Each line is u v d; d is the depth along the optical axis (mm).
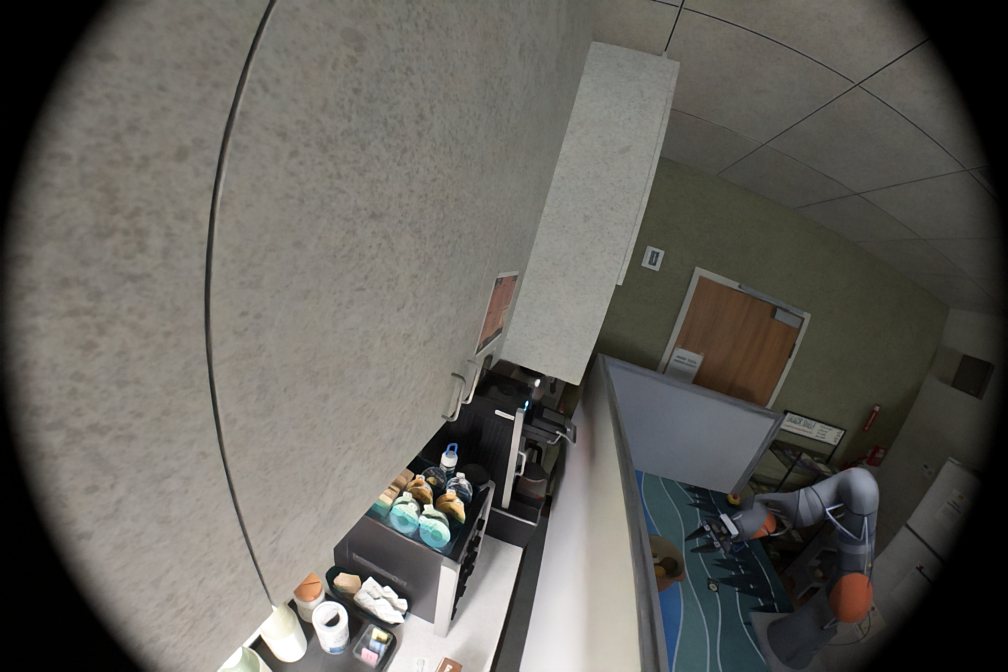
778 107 768
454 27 213
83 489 55
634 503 567
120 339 75
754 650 579
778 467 1774
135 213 71
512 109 420
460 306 508
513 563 896
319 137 149
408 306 335
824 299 1532
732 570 977
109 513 66
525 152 567
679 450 1621
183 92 70
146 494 87
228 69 83
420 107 225
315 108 137
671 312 1843
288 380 187
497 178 470
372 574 626
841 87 506
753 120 923
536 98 509
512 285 885
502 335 1003
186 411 112
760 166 1238
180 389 108
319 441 238
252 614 162
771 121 865
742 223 1629
